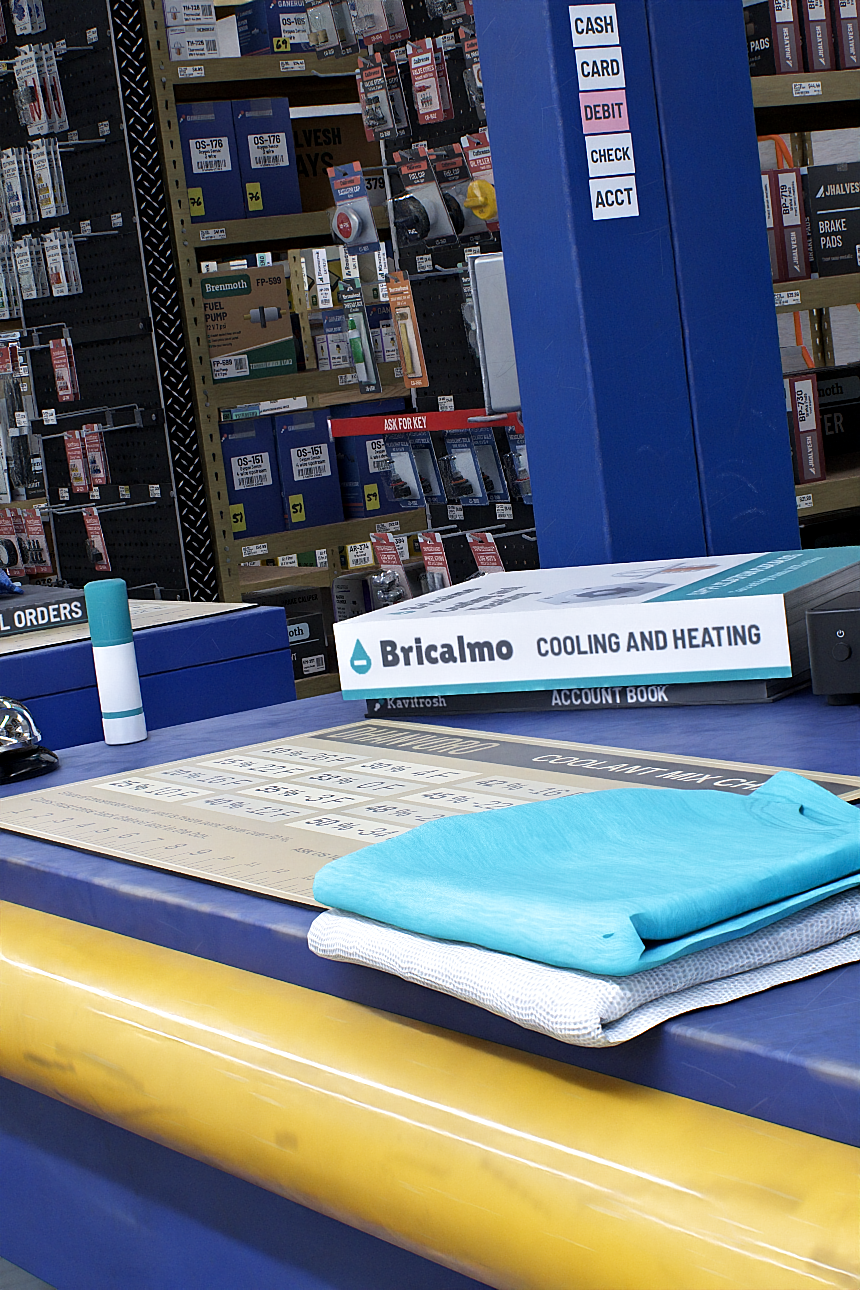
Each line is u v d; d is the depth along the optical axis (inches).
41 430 220.08
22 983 46.02
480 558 158.76
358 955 36.50
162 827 49.66
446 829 38.65
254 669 88.85
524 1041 35.06
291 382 208.15
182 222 204.51
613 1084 33.17
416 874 36.72
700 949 32.82
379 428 163.47
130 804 52.70
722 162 75.47
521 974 33.33
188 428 203.20
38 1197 50.95
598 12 72.84
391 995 37.86
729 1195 29.90
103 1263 48.77
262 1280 43.21
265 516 208.47
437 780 51.01
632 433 73.99
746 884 33.38
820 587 57.34
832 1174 29.16
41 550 211.51
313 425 210.31
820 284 159.54
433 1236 34.91
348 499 214.84
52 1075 44.98
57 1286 50.90
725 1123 31.11
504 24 73.60
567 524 75.13
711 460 75.63
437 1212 34.53
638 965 32.05
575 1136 32.54
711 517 75.70
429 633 59.24
